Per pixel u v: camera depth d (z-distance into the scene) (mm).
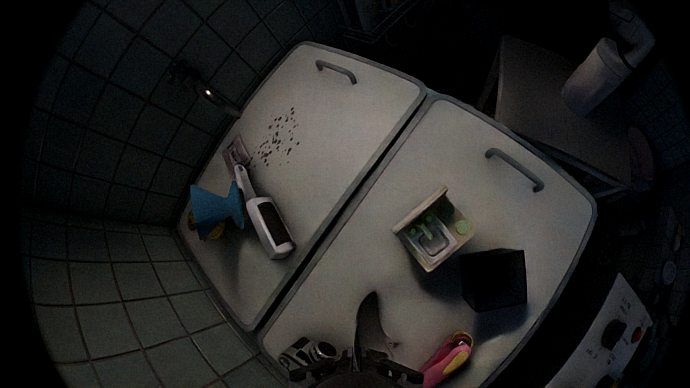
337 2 500
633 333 147
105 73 177
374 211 374
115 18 124
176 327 292
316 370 170
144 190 396
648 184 475
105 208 306
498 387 303
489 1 677
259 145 467
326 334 361
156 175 407
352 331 351
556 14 858
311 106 445
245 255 432
